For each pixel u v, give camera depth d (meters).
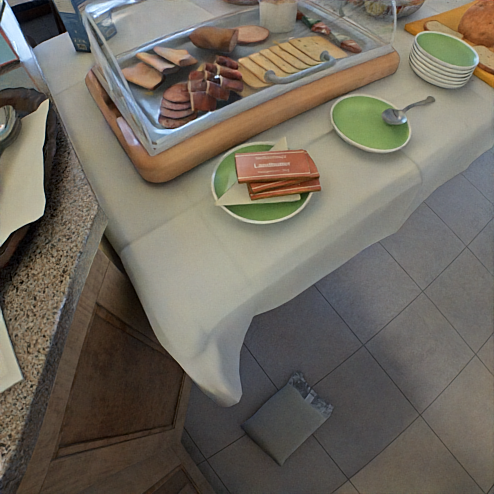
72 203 0.297
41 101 0.355
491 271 1.215
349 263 1.244
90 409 0.368
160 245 0.442
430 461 0.899
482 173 1.464
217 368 0.412
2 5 0.536
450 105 0.587
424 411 0.978
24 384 0.218
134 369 0.512
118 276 0.412
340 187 0.484
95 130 0.552
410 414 0.977
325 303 1.173
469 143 0.576
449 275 1.213
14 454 0.196
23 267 0.266
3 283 0.258
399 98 0.590
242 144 0.495
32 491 0.253
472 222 1.328
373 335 1.114
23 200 0.283
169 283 0.416
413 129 0.547
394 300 1.172
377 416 0.981
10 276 0.261
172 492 0.577
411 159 0.511
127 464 0.478
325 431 0.966
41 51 0.714
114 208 0.471
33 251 0.273
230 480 0.894
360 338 1.110
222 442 0.954
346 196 0.477
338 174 0.496
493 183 1.435
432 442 0.927
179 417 0.829
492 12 0.629
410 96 0.594
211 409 1.005
